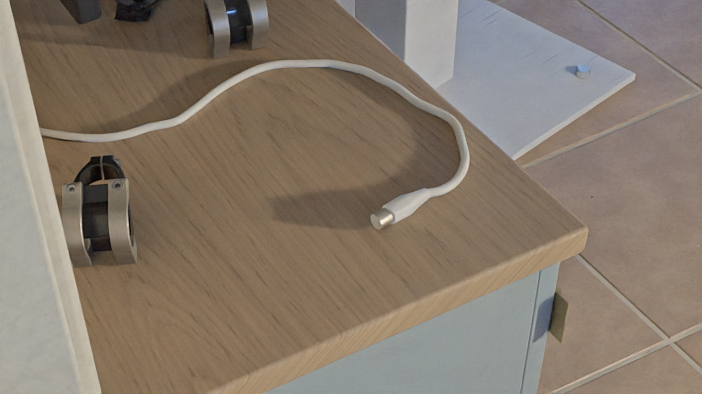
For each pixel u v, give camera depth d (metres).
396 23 1.670
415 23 1.664
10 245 0.314
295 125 0.997
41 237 0.317
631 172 1.617
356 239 0.900
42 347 0.344
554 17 1.861
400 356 0.906
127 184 0.893
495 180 0.917
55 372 0.353
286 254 0.902
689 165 1.608
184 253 0.920
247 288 0.886
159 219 0.950
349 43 1.058
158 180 0.980
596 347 1.438
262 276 0.891
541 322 0.954
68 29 1.143
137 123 1.033
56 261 0.364
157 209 0.958
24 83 0.319
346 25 1.076
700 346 1.414
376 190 0.931
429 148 0.953
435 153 0.948
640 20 1.822
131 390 0.840
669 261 1.506
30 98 0.324
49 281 0.328
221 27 1.036
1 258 0.316
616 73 1.734
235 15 1.073
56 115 1.059
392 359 0.905
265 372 0.835
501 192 0.908
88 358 0.398
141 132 1.019
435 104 0.986
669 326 1.441
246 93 1.035
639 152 1.640
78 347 0.392
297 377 0.853
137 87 1.066
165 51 1.094
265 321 0.862
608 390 1.395
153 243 0.933
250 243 0.916
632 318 1.457
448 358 0.933
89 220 0.925
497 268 0.861
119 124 1.036
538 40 1.811
